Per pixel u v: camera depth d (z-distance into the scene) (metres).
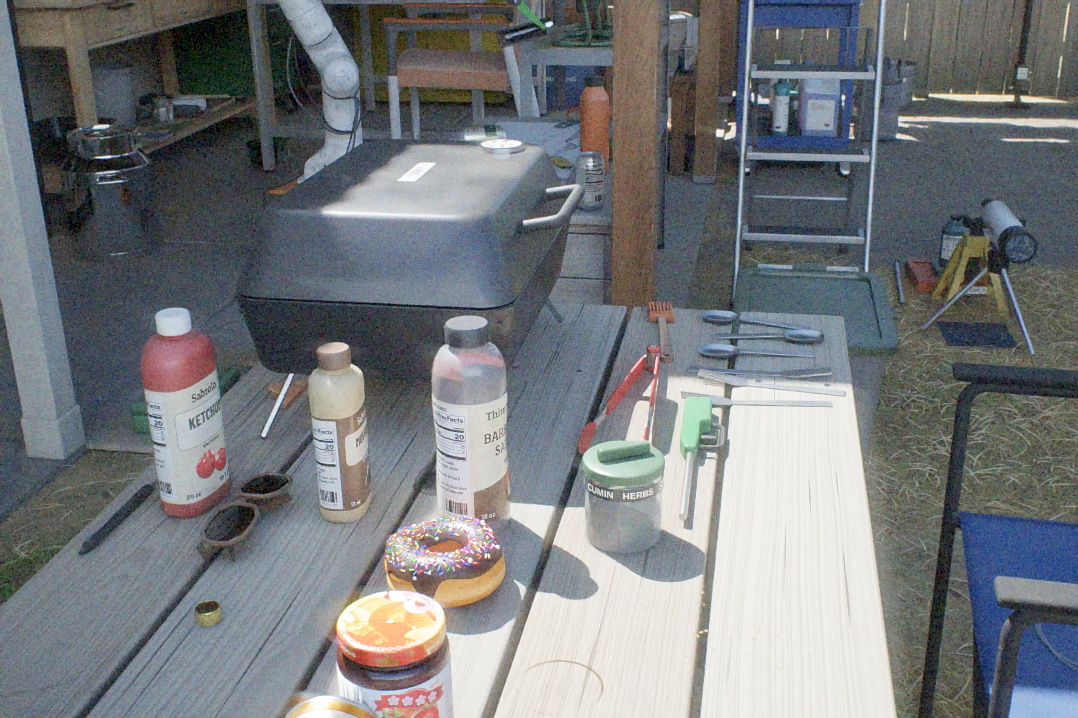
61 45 4.597
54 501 2.739
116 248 4.407
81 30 4.604
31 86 5.363
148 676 0.925
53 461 2.906
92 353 3.576
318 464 1.121
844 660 0.930
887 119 6.072
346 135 3.588
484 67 4.636
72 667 0.937
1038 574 1.590
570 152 3.255
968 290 3.554
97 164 4.311
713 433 1.306
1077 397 1.631
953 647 2.175
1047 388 1.637
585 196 2.684
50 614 1.006
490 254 1.204
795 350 1.526
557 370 1.478
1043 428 3.009
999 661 1.183
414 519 1.143
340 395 1.092
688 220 4.818
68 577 1.058
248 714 0.882
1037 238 4.515
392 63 4.553
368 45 6.933
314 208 1.235
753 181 4.226
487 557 0.997
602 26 4.148
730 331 1.595
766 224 4.762
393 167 1.400
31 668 0.937
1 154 2.643
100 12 4.727
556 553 1.082
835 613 0.988
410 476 1.225
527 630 0.973
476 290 1.196
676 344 1.552
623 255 2.569
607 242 2.685
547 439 1.299
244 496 1.128
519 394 1.412
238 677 0.922
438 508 1.121
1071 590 1.149
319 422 1.100
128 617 1.000
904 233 4.622
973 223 3.723
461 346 1.049
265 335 1.260
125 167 4.340
